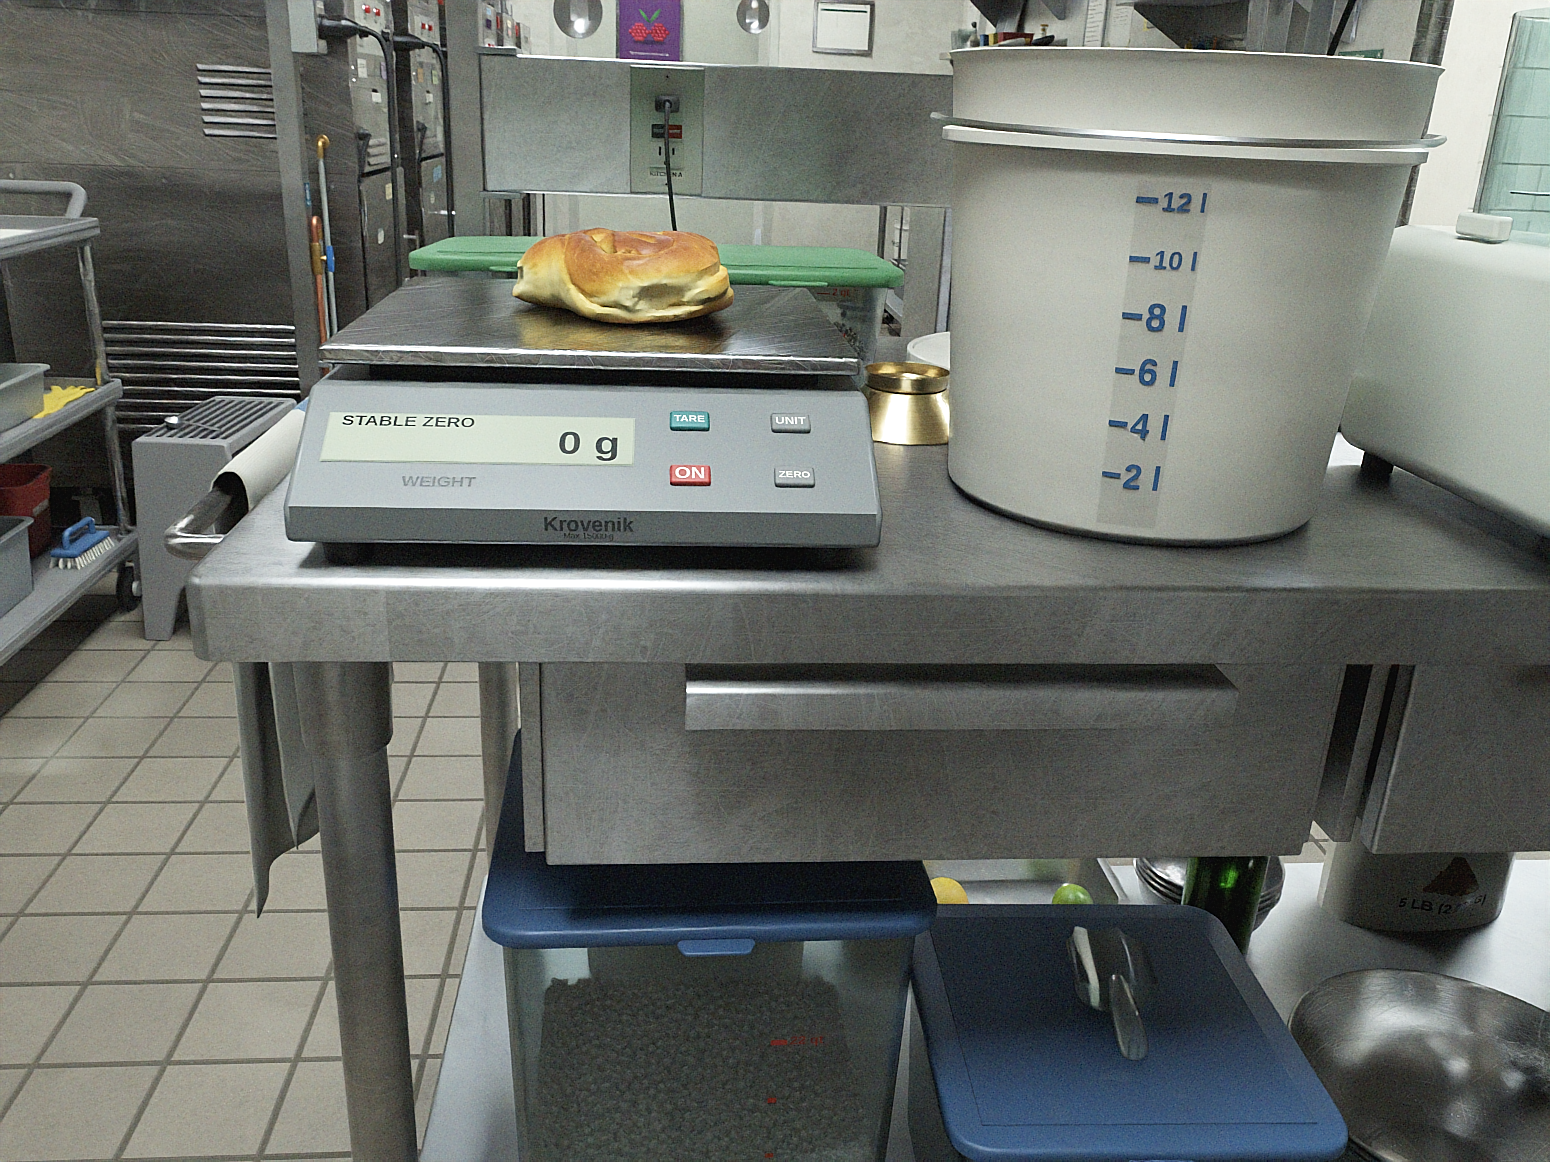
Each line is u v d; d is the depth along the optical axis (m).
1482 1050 1.197
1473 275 0.775
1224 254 0.656
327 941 1.783
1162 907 1.145
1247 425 0.698
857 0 7.164
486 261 0.995
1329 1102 0.924
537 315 0.789
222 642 0.634
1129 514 0.721
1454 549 0.748
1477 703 0.744
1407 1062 1.211
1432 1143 1.157
